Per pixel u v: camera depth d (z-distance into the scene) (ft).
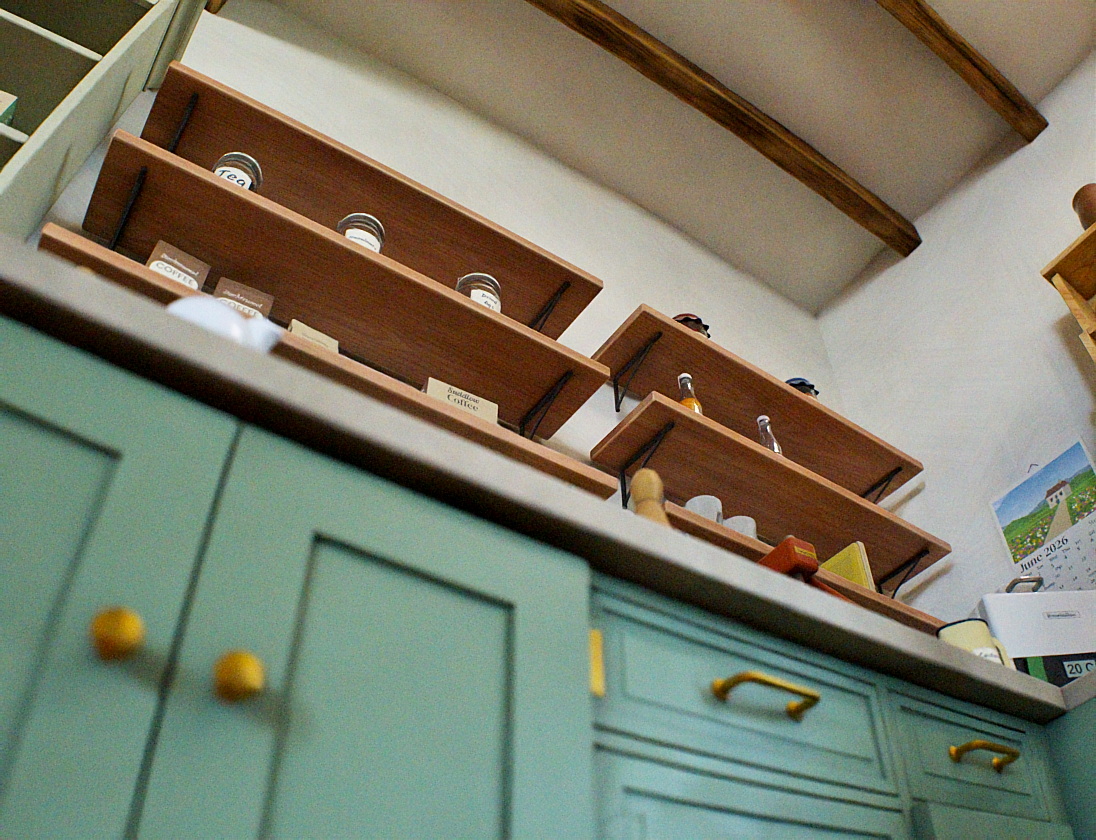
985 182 8.394
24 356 1.826
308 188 5.449
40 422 1.773
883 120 8.311
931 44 7.320
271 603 1.853
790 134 8.316
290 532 1.995
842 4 7.463
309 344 4.121
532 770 1.971
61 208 4.624
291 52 7.074
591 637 2.400
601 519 2.541
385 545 2.135
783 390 6.747
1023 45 7.626
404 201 5.540
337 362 4.159
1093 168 7.173
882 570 6.971
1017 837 2.891
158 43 5.244
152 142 5.153
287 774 1.656
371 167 5.356
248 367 2.120
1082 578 5.897
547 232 7.618
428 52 7.846
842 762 2.733
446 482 2.347
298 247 4.716
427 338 5.195
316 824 1.623
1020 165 8.027
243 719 1.652
